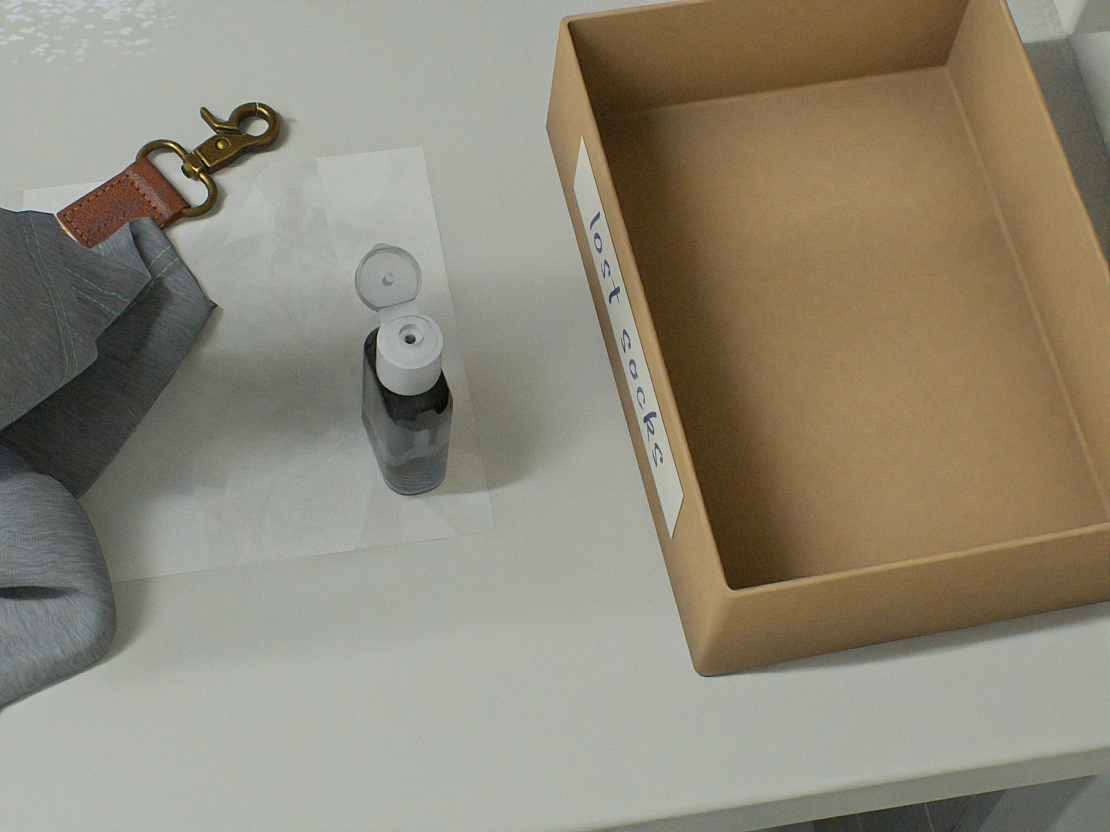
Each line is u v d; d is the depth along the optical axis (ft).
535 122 3.253
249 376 3.046
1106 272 2.931
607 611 2.933
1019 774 2.934
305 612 2.906
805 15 3.152
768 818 2.901
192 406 3.021
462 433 3.030
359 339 3.081
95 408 2.991
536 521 2.982
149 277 3.006
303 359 3.063
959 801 4.694
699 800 2.832
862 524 2.999
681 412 3.054
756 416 3.059
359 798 2.804
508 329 3.104
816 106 3.284
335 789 2.807
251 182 3.178
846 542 2.987
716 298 3.135
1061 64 3.357
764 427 3.053
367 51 3.288
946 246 3.195
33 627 2.857
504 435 3.034
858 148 3.258
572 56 3.024
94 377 3.013
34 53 3.250
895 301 3.151
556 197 3.201
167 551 2.929
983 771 2.897
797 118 3.273
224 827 2.778
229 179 3.178
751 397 3.071
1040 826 3.557
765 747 2.867
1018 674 2.932
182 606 2.899
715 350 3.099
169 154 3.191
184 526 2.946
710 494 3.004
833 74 3.286
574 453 3.029
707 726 2.874
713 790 2.838
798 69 3.257
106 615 2.834
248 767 2.812
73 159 3.177
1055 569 2.844
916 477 3.035
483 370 3.074
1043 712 2.911
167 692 2.848
